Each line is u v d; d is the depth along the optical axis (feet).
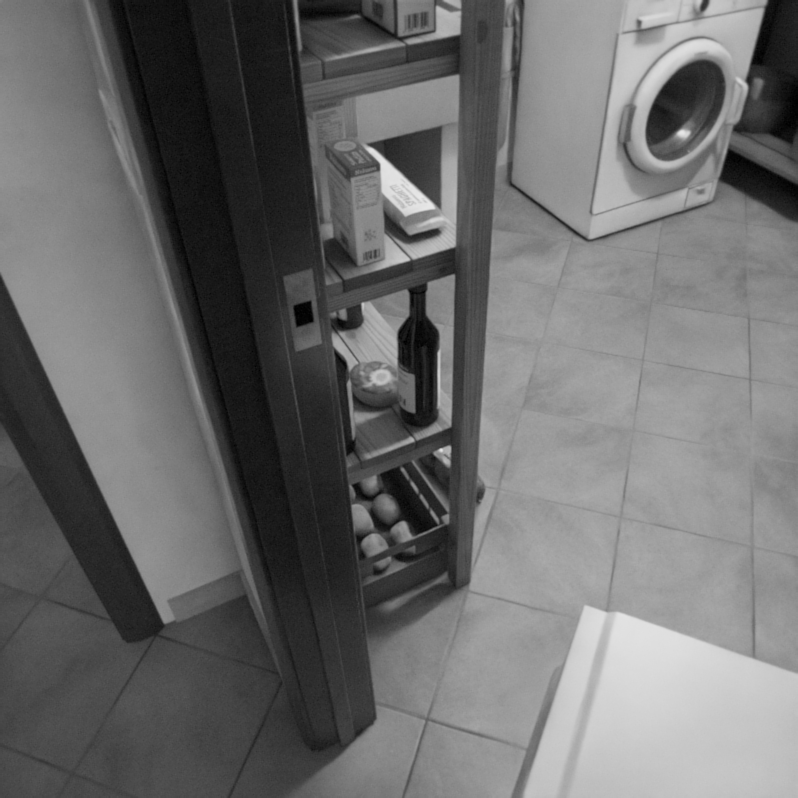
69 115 3.020
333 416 2.858
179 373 4.058
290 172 2.157
